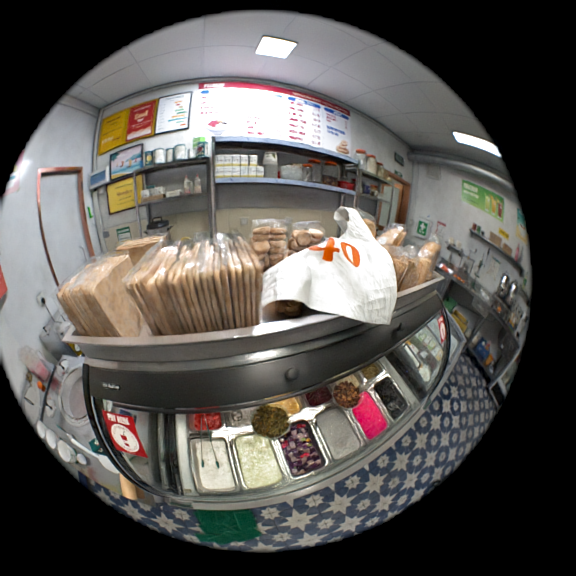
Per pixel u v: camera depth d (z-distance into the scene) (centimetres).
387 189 259.1
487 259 73.9
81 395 33.5
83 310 16.6
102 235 136.4
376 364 70.4
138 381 20.5
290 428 46.9
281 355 27.6
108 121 66.9
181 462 29.3
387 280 29.7
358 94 84.4
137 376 21.0
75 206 87.4
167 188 142.8
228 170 127.6
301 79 85.1
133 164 114.0
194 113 105.1
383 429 37.8
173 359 24.1
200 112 105.7
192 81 75.9
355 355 28.4
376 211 214.0
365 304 27.0
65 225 77.4
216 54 39.6
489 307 57.6
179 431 41.1
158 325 23.1
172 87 74.2
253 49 37.3
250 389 23.5
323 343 29.6
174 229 167.0
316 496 35.3
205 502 15.1
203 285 21.5
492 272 64.3
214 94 95.5
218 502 16.3
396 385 54.3
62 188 58.4
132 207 137.8
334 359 27.7
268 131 134.6
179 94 83.6
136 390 19.4
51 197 46.5
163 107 88.0
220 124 119.8
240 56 47.5
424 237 202.1
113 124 73.5
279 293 26.9
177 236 171.9
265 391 23.6
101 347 19.2
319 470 28.9
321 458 34.7
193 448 37.5
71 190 73.5
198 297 22.7
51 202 48.6
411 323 34.0
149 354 22.3
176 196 126.9
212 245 29.0
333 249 30.5
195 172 143.0
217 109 108.3
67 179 61.1
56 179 44.6
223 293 23.0
